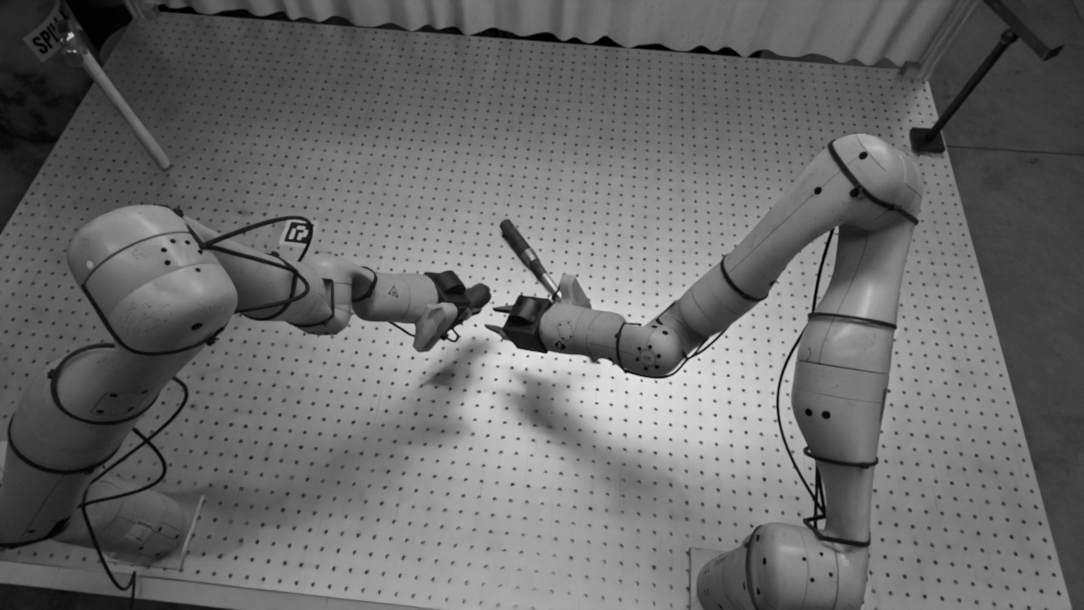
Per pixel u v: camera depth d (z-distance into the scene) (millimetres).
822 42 1464
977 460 1036
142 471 1012
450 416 1061
